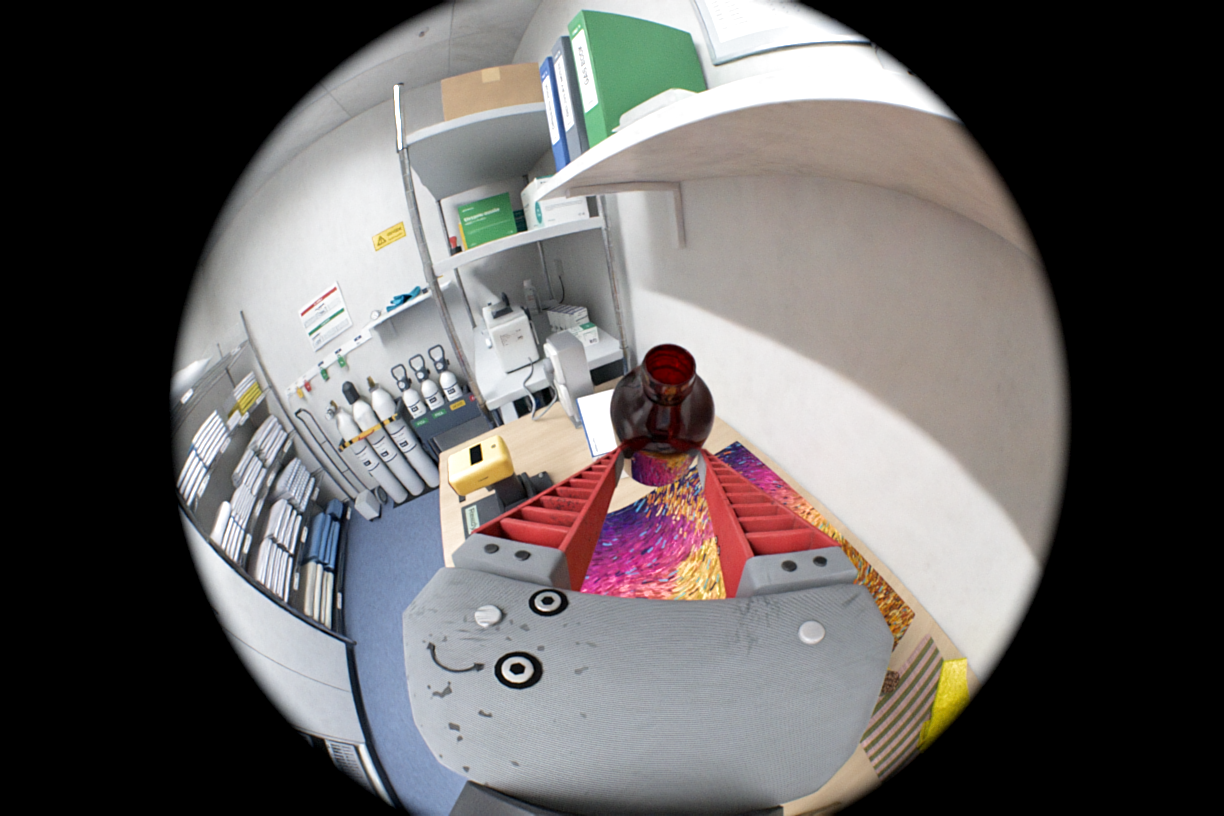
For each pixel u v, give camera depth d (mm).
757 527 88
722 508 105
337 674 442
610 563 429
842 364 327
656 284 683
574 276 1206
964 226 71
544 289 1634
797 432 462
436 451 1817
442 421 1543
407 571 1222
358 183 671
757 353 485
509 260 1432
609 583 401
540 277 1580
